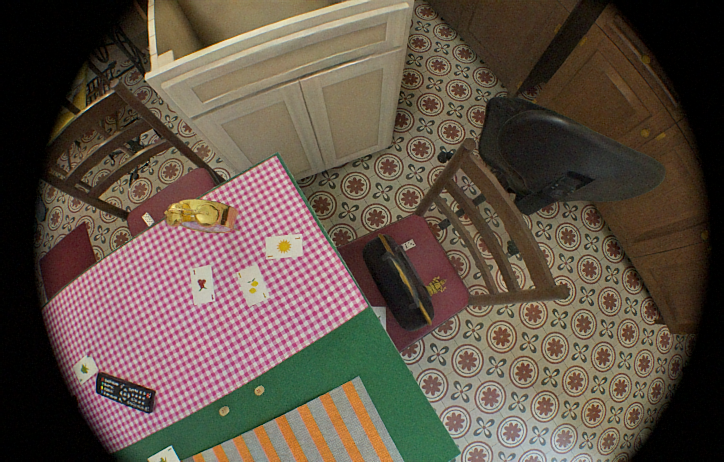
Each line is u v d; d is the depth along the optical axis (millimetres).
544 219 1471
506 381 1309
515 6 1171
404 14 703
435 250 958
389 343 620
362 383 600
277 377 601
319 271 647
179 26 864
